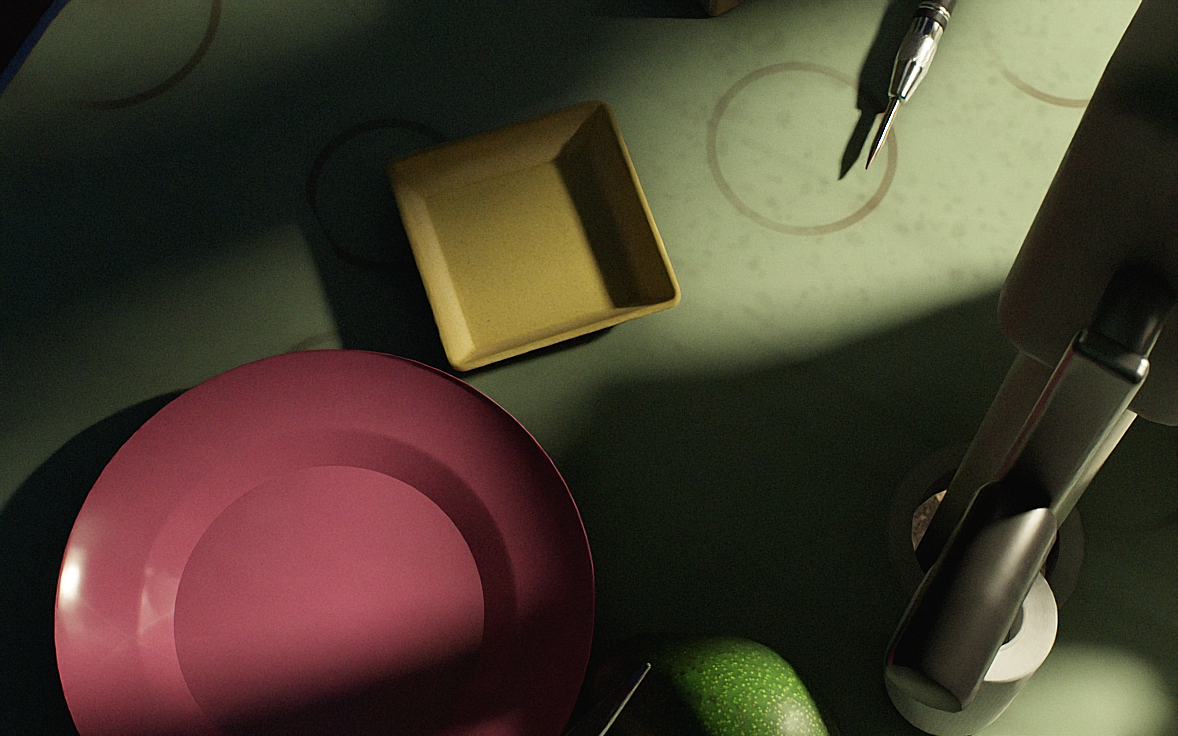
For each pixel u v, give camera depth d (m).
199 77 0.857
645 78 0.862
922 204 0.845
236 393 0.791
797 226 0.841
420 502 0.790
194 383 0.810
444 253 0.826
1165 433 0.813
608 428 0.808
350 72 0.860
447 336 0.798
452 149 0.828
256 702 0.761
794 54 0.868
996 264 0.837
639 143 0.852
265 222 0.835
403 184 0.827
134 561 0.771
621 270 0.826
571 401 0.811
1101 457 0.675
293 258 0.830
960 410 0.814
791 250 0.837
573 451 0.804
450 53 0.864
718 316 0.826
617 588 0.785
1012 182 0.850
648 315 0.825
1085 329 0.510
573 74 0.862
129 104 0.852
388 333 0.819
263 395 0.792
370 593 0.777
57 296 0.821
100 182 0.839
